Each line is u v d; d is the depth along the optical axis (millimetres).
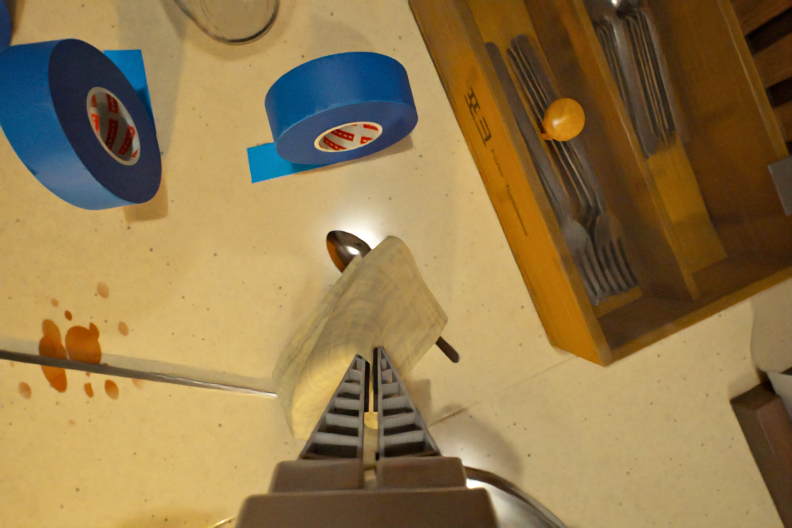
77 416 254
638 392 284
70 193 194
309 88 180
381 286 215
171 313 258
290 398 259
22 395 251
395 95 191
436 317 259
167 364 258
